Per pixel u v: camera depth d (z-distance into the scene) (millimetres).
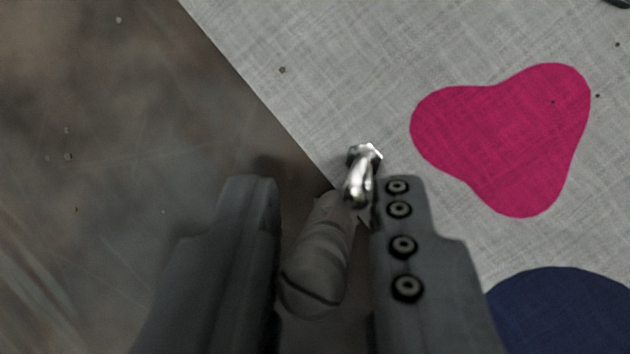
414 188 91
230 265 73
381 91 147
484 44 142
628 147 140
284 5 147
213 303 66
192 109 157
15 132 166
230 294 68
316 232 104
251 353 61
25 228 171
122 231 166
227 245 76
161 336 61
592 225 145
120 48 157
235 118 156
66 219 169
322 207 128
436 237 78
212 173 159
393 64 146
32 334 177
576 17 137
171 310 65
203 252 75
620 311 147
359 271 158
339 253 96
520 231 148
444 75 144
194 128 158
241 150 157
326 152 152
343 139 151
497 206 148
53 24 159
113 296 171
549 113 142
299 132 152
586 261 147
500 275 151
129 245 167
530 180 145
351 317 160
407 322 63
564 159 143
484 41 141
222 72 154
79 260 170
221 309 65
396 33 144
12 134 167
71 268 171
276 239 101
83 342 175
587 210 144
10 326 178
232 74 154
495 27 140
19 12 160
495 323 153
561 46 139
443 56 143
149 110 159
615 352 149
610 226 144
